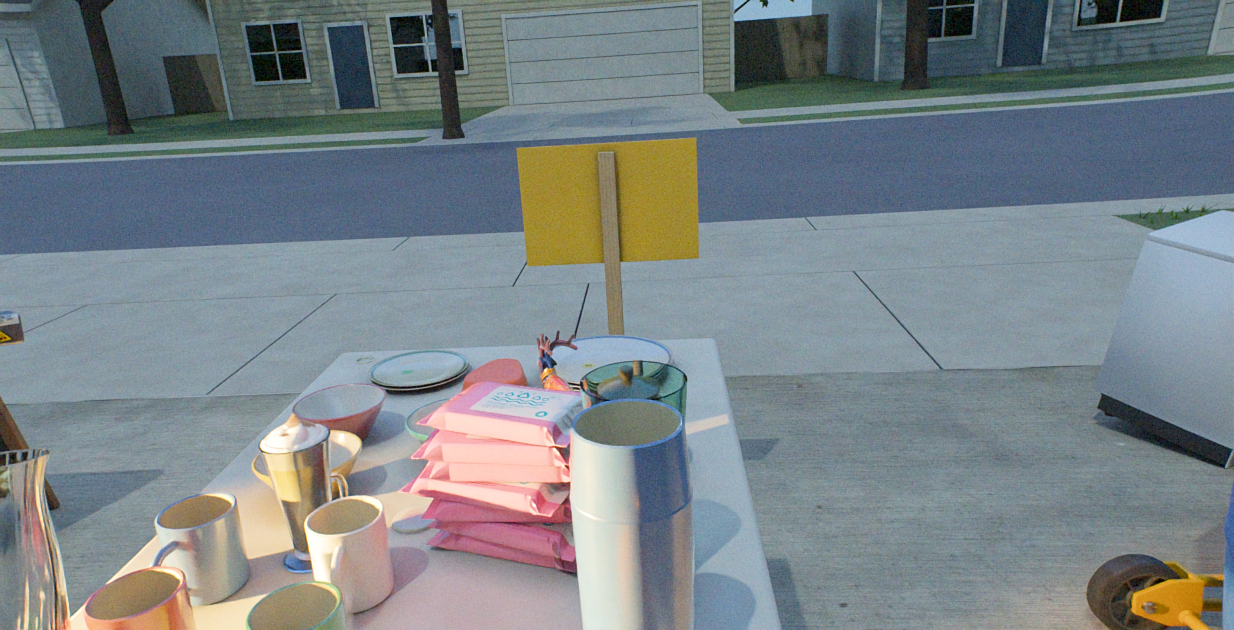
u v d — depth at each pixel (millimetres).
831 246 5286
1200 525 2221
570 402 933
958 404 2977
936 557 2134
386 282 5123
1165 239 2454
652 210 2066
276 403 3380
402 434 1283
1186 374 2489
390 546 991
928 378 3210
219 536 895
